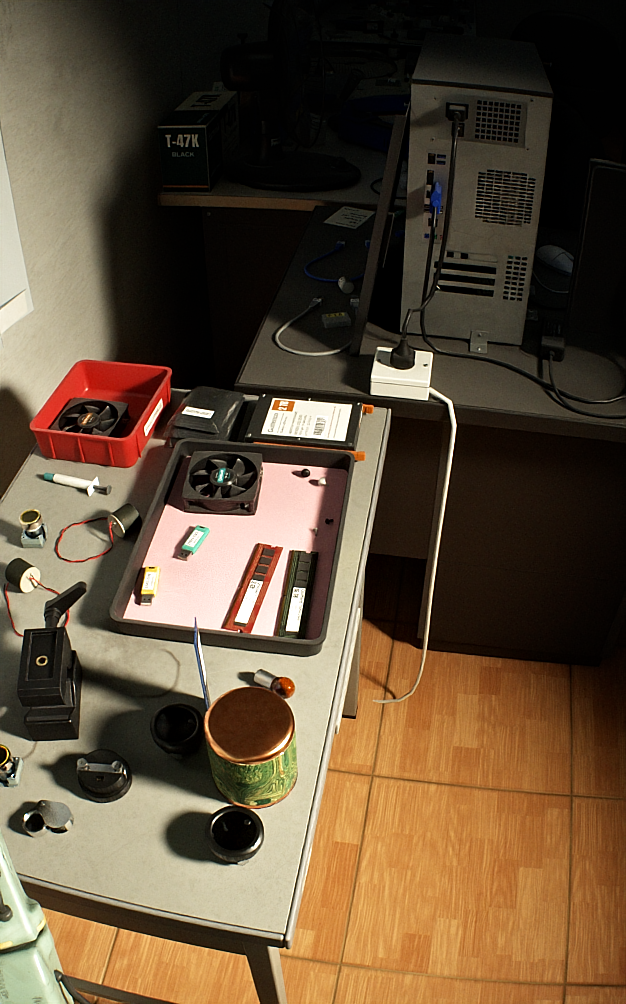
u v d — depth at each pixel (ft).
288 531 3.324
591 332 4.525
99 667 2.858
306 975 4.201
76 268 5.203
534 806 4.991
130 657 2.894
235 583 3.121
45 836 2.361
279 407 3.835
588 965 4.153
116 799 2.458
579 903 4.463
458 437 4.598
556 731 5.410
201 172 5.962
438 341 4.422
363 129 6.719
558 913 4.426
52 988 1.648
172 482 3.529
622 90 15.070
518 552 5.094
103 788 2.415
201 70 6.982
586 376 4.190
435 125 3.635
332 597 2.965
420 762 5.272
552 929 4.350
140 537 3.191
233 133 6.516
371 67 9.314
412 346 4.382
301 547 3.259
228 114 6.274
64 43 4.393
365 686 5.736
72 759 2.575
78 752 2.596
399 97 6.335
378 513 5.080
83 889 2.234
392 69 9.247
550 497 4.761
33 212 4.490
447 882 4.627
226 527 3.343
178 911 2.196
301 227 6.153
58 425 3.756
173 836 2.382
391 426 4.630
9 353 4.496
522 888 4.569
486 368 4.231
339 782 5.173
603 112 9.782
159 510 3.376
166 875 2.283
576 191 5.601
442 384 4.120
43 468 3.666
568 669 5.796
